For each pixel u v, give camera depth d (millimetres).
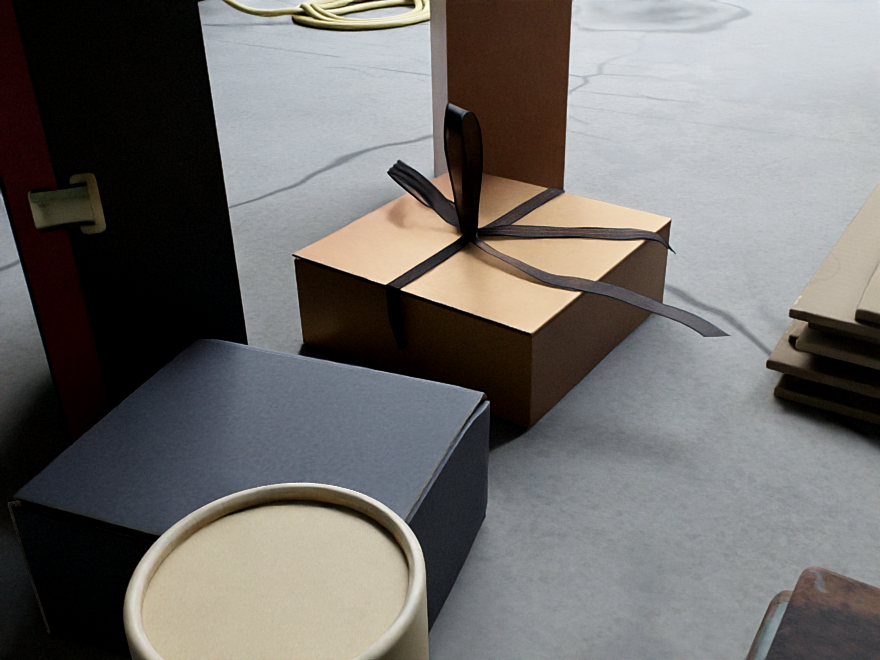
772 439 621
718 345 721
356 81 1351
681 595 507
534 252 694
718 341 726
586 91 1285
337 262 685
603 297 675
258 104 1268
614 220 740
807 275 815
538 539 545
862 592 372
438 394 514
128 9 481
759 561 527
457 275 665
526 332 599
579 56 1437
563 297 636
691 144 1099
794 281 807
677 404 657
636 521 557
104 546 439
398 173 750
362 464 463
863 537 542
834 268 700
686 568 524
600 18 1644
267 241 899
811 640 353
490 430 636
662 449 614
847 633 355
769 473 592
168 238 542
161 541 261
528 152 846
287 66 1426
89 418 577
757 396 663
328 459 467
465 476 502
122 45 487
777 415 643
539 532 550
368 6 1734
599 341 691
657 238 712
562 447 618
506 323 608
